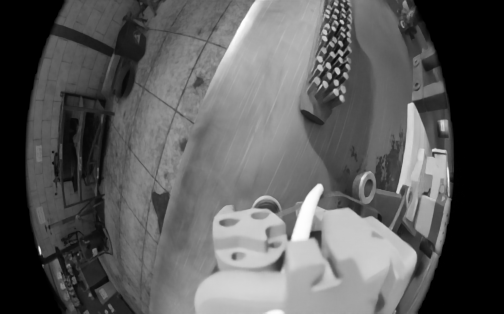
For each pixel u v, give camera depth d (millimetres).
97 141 1204
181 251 152
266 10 116
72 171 938
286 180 125
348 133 110
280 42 117
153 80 1167
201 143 138
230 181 134
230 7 980
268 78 122
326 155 116
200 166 139
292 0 109
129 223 1368
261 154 128
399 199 71
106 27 796
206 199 140
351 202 112
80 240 969
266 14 117
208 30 1032
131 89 1243
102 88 1193
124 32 913
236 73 127
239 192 133
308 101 101
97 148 1192
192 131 139
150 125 1193
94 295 1207
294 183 124
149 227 1280
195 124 138
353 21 93
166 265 160
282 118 122
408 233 81
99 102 1185
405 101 80
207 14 1024
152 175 1217
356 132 107
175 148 1145
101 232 1694
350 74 104
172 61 1114
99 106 1175
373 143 103
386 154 98
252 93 126
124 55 965
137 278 1473
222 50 1021
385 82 90
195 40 1060
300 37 112
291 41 115
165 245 157
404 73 73
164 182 1190
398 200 72
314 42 98
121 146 1315
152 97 1175
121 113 1296
